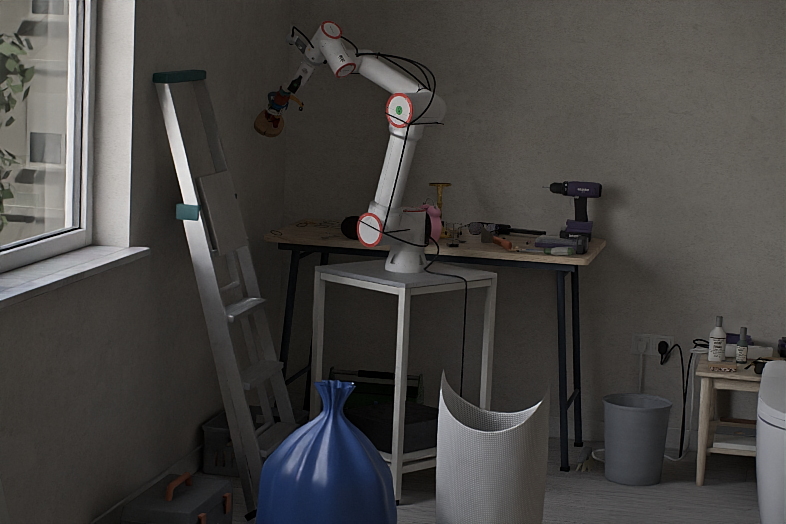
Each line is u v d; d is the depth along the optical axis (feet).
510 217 23.904
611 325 23.796
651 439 21.756
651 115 23.342
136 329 19.414
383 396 23.667
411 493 21.096
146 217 19.459
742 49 22.993
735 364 21.845
